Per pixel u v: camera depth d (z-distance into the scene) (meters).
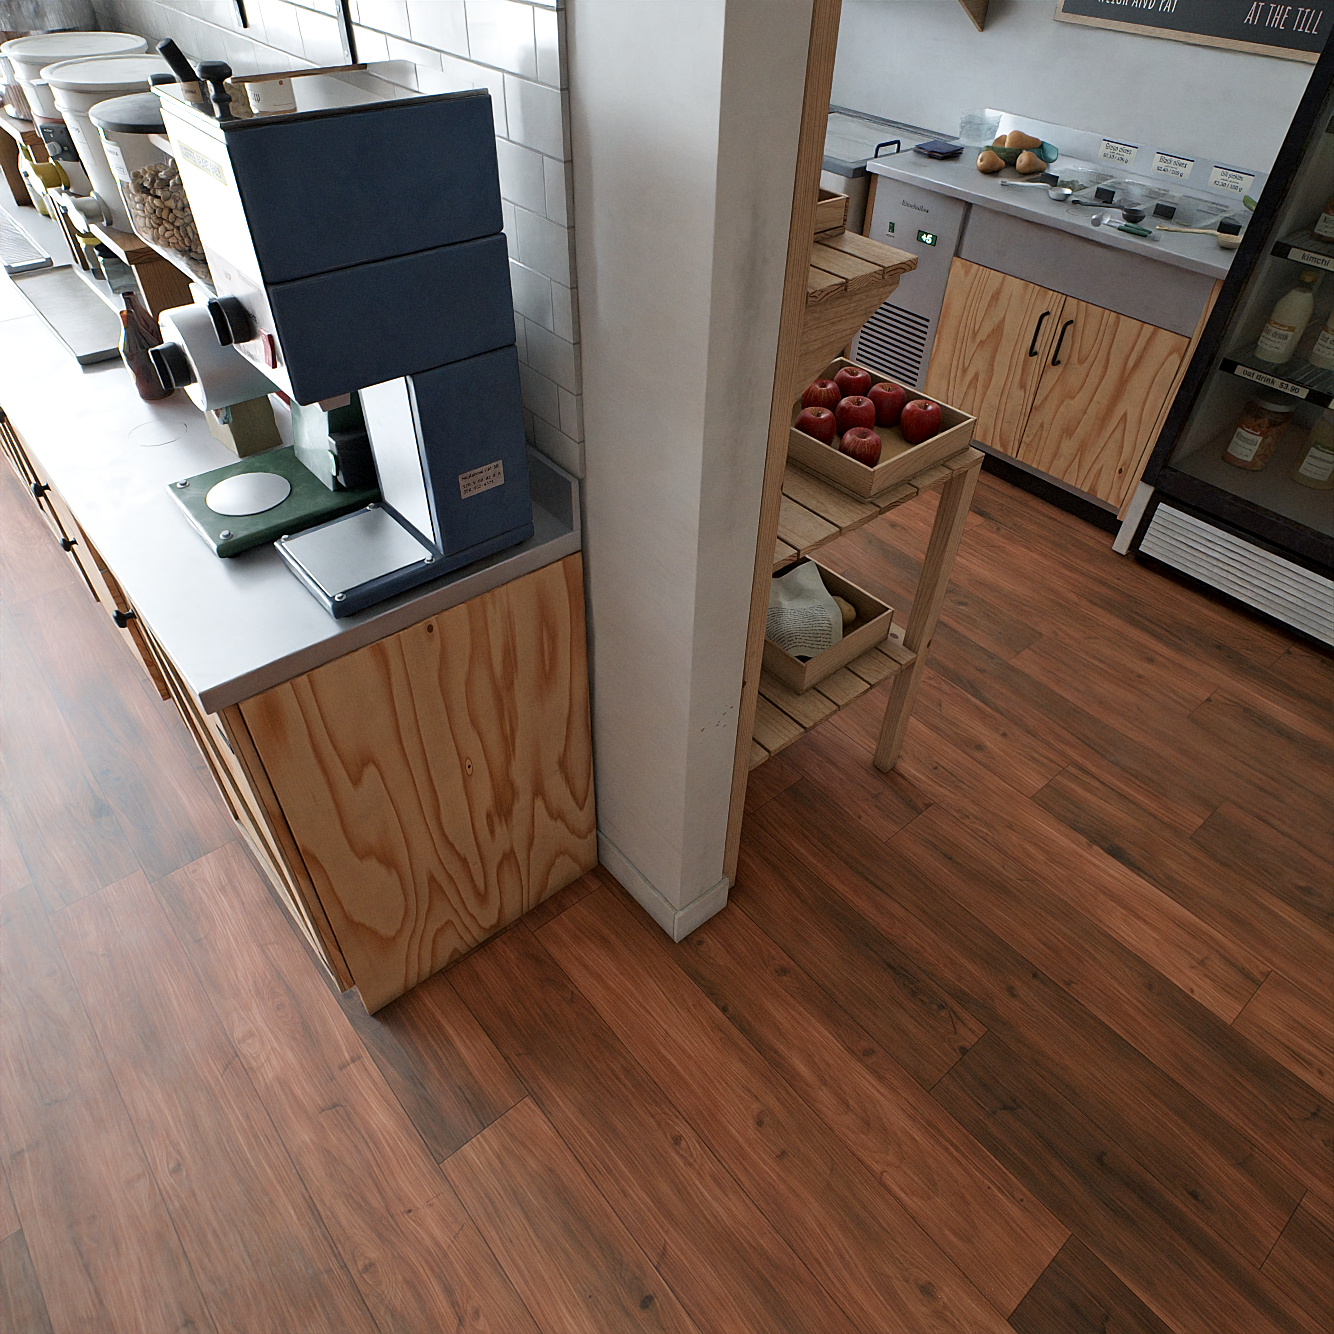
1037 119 3.264
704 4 0.867
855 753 2.339
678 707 1.502
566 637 1.573
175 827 2.110
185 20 1.810
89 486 1.509
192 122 0.935
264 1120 1.647
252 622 1.271
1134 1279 1.504
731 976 1.878
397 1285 1.469
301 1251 1.499
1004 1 3.204
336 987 1.836
